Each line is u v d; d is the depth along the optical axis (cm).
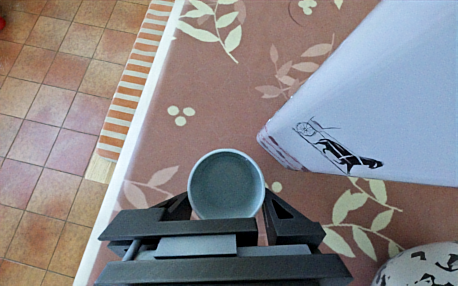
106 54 103.7
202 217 10.1
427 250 10.2
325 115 5.6
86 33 106.8
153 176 15.1
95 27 107.7
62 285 79.4
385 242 14.4
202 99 16.8
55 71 101.6
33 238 83.5
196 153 15.8
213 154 11.2
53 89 99.3
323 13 19.0
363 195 15.1
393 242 14.4
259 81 17.4
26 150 92.2
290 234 7.9
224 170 15.0
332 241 14.4
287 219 8.7
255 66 17.7
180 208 9.5
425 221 14.7
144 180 15.0
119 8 110.4
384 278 10.8
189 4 18.5
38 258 81.7
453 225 14.6
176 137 15.9
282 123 8.8
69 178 89.1
